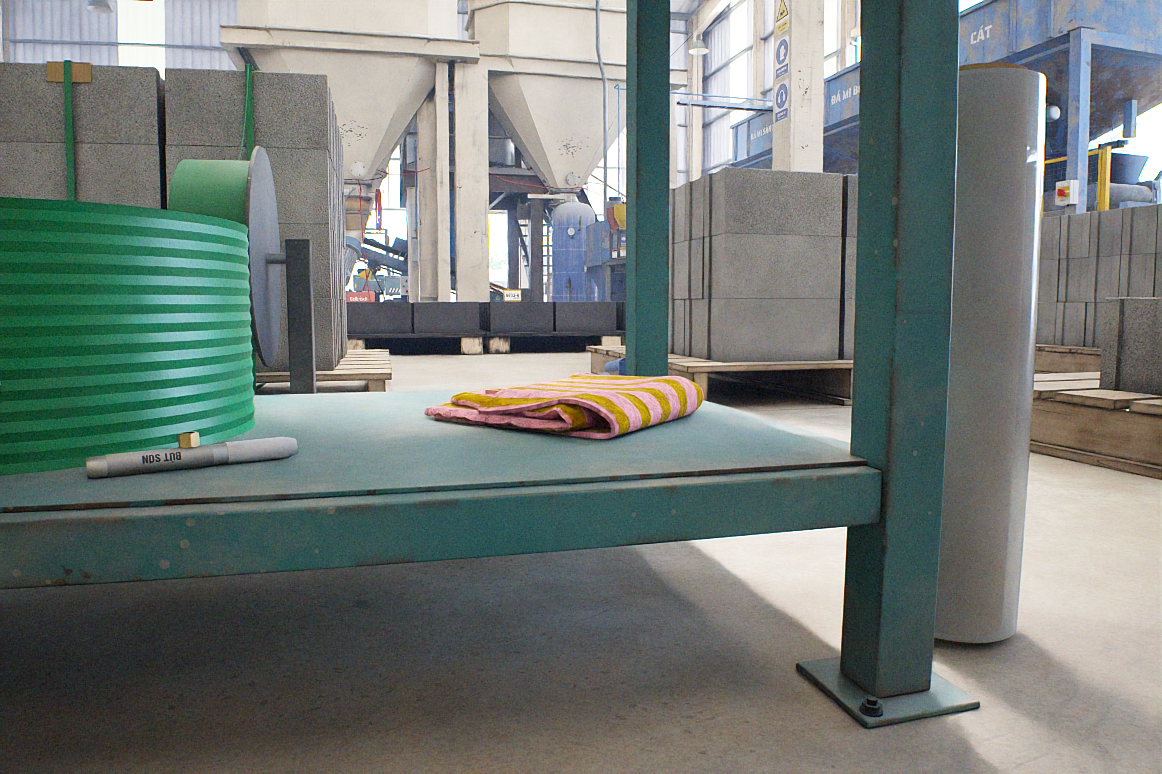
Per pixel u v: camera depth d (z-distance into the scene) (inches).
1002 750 19.91
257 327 57.88
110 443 22.01
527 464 22.08
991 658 25.31
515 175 466.75
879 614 22.13
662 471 21.12
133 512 17.31
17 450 20.41
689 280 99.34
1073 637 26.74
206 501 18.15
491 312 187.96
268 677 24.22
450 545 18.92
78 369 21.26
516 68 420.28
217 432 25.69
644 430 28.06
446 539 18.88
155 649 26.04
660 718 21.93
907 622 22.31
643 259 42.64
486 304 197.96
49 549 16.66
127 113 72.31
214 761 19.55
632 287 43.30
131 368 22.43
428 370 141.45
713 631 27.90
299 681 24.00
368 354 107.43
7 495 18.08
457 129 405.10
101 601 30.24
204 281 24.81
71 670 24.31
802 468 22.04
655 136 42.14
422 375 131.31
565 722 21.73
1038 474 53.27
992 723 21.27
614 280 394.22
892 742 20.47
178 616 28.93
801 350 92.58
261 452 22.19
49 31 657.07
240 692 23.22
